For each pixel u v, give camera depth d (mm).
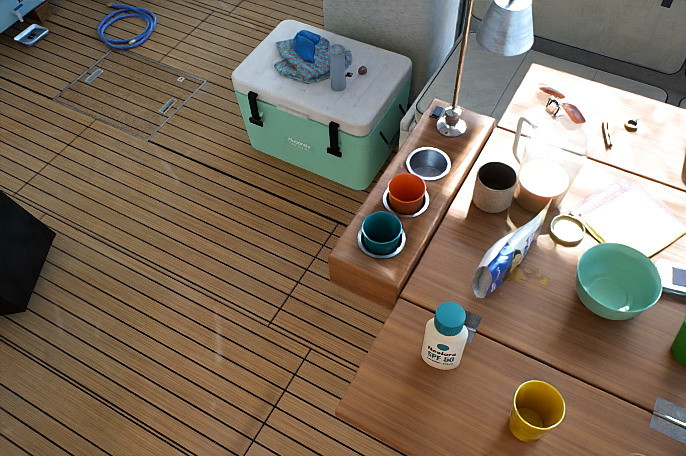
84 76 2681
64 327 1964
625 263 1138
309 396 1805
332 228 2158
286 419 1768
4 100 2603
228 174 2320
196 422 1771
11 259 1925
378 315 1953
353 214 2191
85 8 2970
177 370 1866
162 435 1752
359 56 2139
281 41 2168
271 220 2187
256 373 1852
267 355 1885
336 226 2168
